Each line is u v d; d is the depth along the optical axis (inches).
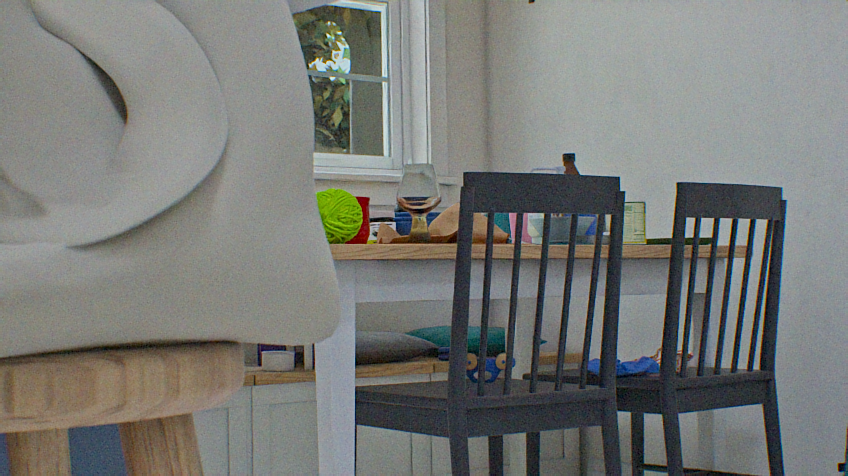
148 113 25.91
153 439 26.72
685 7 159.10
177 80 26.28
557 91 174.56
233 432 139.74
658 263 133.86
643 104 163.77
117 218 23.69
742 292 127.27
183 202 24.58
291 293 27.15
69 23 27.14
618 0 166.90
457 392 105.17
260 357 155.20
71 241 23.18
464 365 105.30
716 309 138.58
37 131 25.40
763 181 150.72
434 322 177.40
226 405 139.35
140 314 24.17
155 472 26.69
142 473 26.74
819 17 145.53
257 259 25.79
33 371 23.20
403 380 153.37
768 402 130.29
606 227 147.91
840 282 143.36
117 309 23.69
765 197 127.80
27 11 25.97
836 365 143.65
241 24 26.96
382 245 110.54
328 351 109.81
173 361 25.26
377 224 126.12
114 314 23.73
